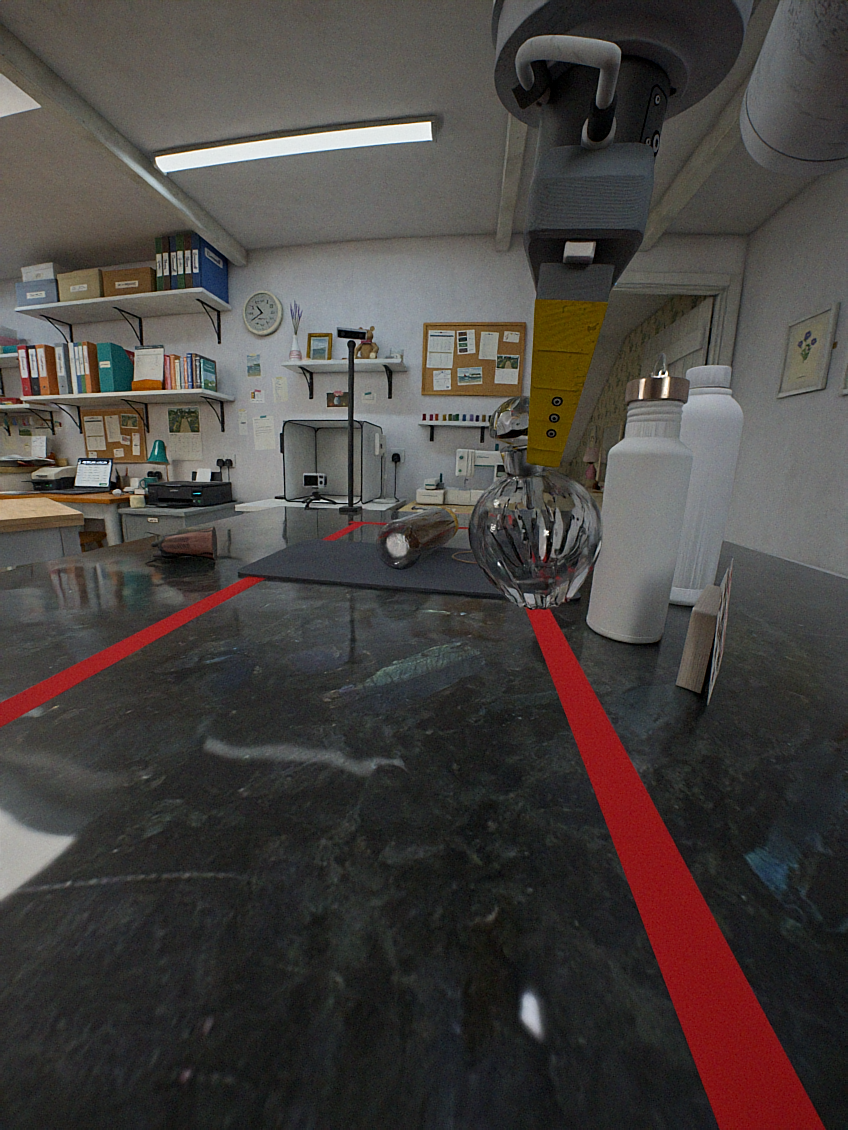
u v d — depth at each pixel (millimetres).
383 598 450
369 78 1127
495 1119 82
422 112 1250
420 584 493
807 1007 100
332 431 2294
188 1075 87
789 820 163
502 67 139
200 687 259
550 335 143
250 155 1395
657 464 310
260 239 2069
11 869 132
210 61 1065
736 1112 82
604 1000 104
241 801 171
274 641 333
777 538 1600
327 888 135
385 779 189
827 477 1362
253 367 2324
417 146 1404
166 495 2165
